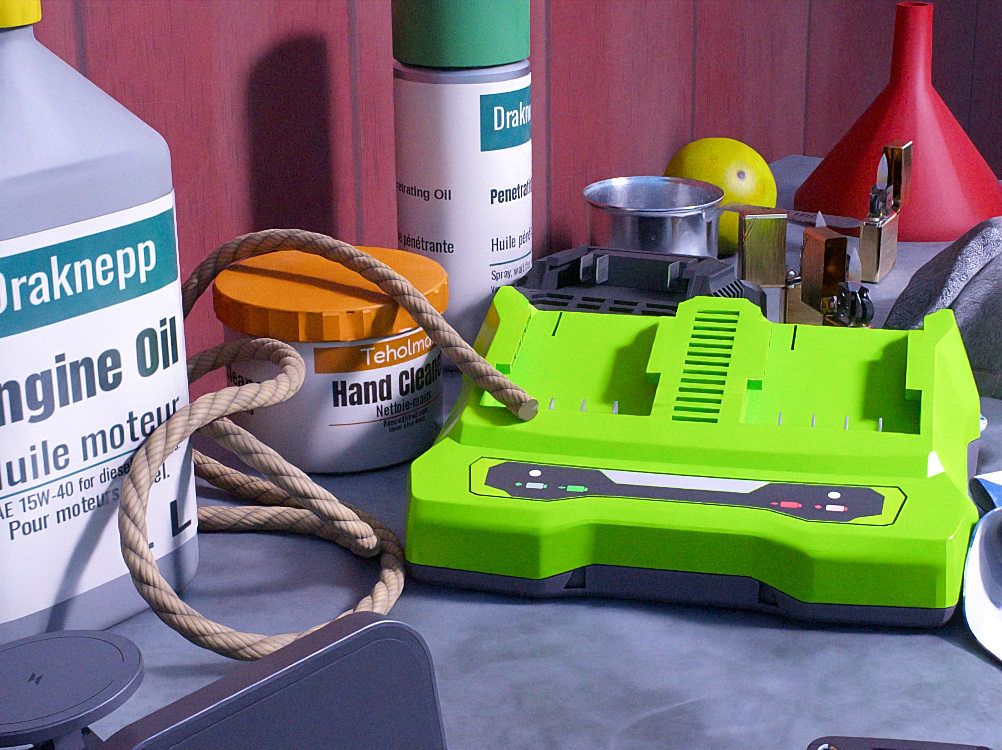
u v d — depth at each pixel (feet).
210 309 2.937
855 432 2.212
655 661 2.019
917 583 2.048
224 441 2.130
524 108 2.862
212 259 2.642
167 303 2.078
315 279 2.578
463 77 2.786
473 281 2.892
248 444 2.114
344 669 1.307
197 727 1.229
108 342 2.006
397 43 2.829
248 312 2.473
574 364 2.466
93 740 1.577
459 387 2.877
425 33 2.776
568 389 2.415
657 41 4.007
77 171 1.929
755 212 2.961
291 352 2.379
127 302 2.018
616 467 2.207
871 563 2.049
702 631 2.085
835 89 4.863
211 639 1.975
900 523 2.073
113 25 2.650
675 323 2.452
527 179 2.910
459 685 1.973
